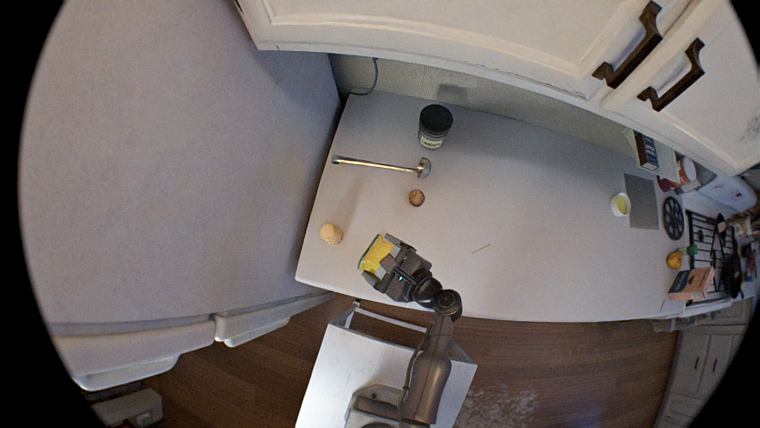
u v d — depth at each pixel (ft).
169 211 0.815
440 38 0.795
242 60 1.088
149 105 0.625
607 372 4.083
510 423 3.858
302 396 4.080
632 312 1.995
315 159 2.471
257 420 3.752
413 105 2.742
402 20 0.775
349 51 1.021
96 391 2.367
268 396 4.010
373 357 2.476
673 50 0.467
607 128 2.345
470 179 2.482
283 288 2.147
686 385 2.733
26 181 0.185
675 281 2.033
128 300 0.573
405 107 2.731
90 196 0.429
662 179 2.422
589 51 0.662
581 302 2.077
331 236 2.026
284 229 2.035
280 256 2.019
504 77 0.977
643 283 2.098
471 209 2.387
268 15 0.786
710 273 1.505
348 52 1.027
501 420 3.903
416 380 1.045
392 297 1.496
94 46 0.330
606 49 0.606
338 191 2.421
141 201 0.659
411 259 1.546
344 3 0.739
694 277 1.732
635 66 0.523
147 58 0.552
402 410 0.941
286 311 2.262
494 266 2.216
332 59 2.433
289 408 3.951
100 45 0.350
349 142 2.586
